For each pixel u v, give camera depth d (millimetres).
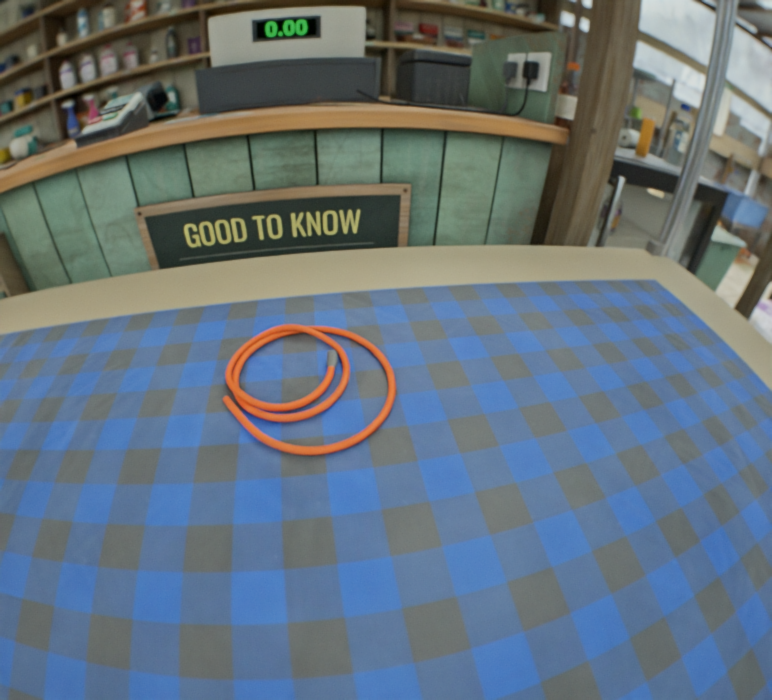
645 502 223
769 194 2646
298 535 213
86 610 148
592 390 318
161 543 197
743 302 975
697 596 157
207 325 381
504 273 494
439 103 705
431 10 1692
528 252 557
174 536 202
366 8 1685
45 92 1364
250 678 140
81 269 620
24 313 400
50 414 267
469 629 168
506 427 286
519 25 1755
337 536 214
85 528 193
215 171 564
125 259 631
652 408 298
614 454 261
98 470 231
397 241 705
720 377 332
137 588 169
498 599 181
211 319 390
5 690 83
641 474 243
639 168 659
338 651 158
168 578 179
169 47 1463
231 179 579
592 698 124
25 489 203
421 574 195
